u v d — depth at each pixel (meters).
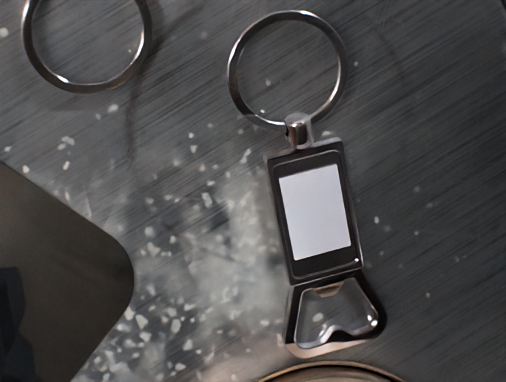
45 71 0.336
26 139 0.346
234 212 0.364
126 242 0.360
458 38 0.363
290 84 0.356
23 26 0.332
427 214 0.376
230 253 0.367
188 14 0.345
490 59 0.367
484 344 0.392
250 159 0.360
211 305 0.370
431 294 0.384
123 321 0.366
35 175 0.349
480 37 0.364
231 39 0.349
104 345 0.367
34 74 0.341
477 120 0.371
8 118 0.343
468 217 0.379
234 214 0.364
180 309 0.369
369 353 0.385
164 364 0.372
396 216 0.374
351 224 0.367
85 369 0.368
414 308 0.384
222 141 0.357
